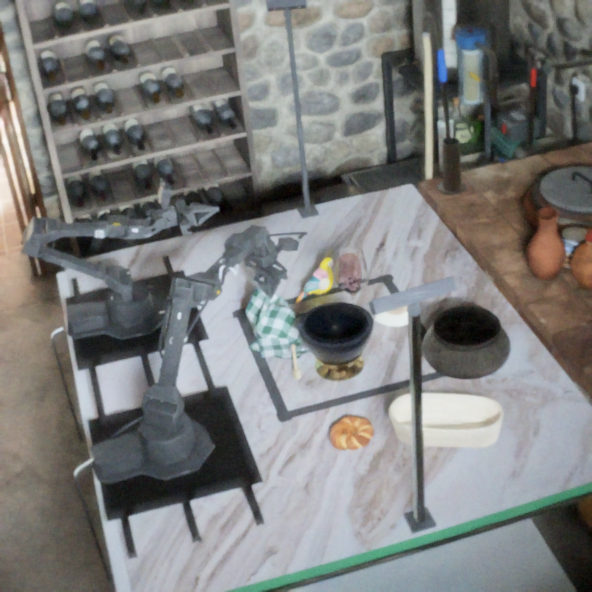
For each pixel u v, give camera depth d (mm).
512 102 4117
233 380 2812
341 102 5110
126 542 2329
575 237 3399
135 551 2304
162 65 4356
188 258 3342
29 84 4582
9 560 3416
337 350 2664
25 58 4503
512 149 4315
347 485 2447
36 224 2832
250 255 2867
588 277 3274
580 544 3246
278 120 5060
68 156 4630
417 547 2339
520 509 2346
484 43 4136
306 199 3465
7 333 4526
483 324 2831
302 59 4910
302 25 4825
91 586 3297
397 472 2466
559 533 3296
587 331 3161
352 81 5066
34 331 4519
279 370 2829
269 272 2811
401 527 2320
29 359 4353
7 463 3824
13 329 4547
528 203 3738
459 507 2351
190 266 3301
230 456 2528
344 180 5126
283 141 5130
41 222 2855
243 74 4491
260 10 4726
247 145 4693
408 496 2397
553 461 2440
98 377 2875
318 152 5208
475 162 4532
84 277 3308
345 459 2520
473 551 2985
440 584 2896
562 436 2507
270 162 5169
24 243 2813
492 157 4532
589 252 3254
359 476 2468
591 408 2578
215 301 3128
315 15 4812
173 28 4617
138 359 2927
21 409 4082
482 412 2556
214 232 3460
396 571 2954
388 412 2646
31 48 4140
